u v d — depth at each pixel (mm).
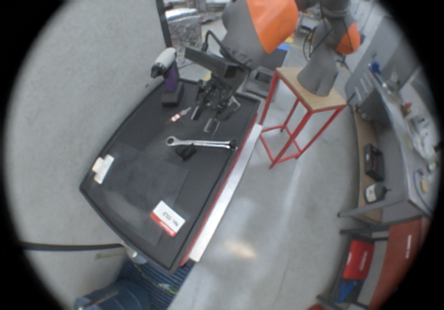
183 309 798
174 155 428
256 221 1184
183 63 2192
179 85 513
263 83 1860
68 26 136
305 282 880
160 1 328
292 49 2785
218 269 997
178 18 1472
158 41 461
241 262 1023
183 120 487
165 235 325
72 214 356
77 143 336
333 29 352
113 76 371
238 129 468
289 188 1308
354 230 874
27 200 164
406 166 445
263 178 1360
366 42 1691
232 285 925
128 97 480
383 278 321
